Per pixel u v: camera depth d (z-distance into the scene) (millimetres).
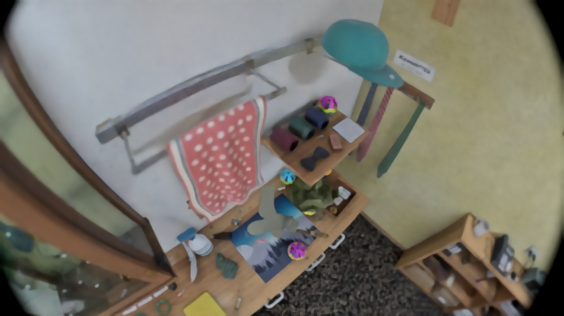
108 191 438
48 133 248
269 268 837
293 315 1337
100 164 414
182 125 546
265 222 978
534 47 338
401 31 851
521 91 476
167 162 581
